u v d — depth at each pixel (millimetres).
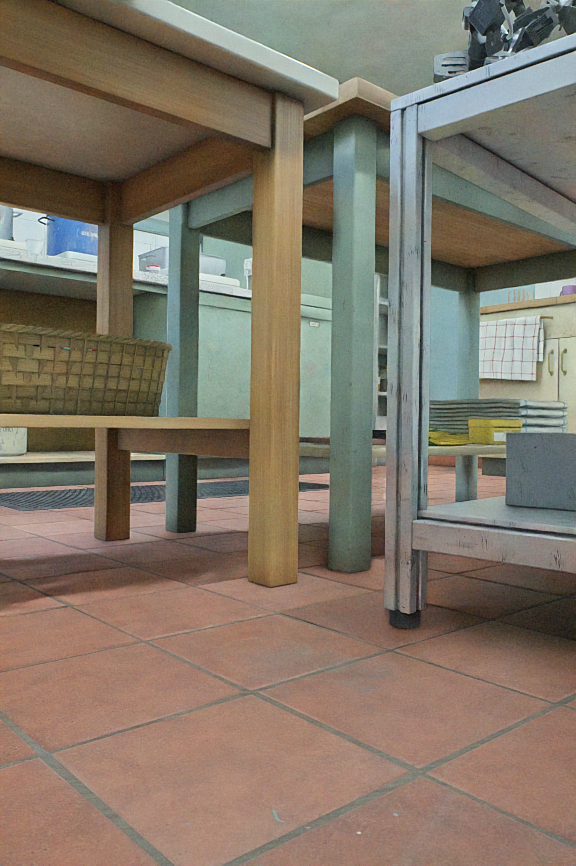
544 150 1038
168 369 1698
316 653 808
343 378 1256
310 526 1822
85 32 919
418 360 901
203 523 1856
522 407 1864
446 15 3870
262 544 1136
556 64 772
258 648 824
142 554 1407
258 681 716
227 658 787
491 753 565
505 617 971
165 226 3815
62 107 1191
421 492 912
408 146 899
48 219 3036
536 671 756
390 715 638
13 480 2743
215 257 3505
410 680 727
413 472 896
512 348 3585
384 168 1315
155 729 603
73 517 1928
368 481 1270
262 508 1136
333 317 1276
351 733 600
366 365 1263
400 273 912
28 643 829
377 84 4661
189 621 930
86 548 1461
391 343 915
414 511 899
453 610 1011
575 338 3387
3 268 2664
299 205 1152
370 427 1272
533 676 740
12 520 1855
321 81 1126
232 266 3736
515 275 2315
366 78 4583
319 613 979
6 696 668
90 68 924
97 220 1549
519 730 609
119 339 1129
